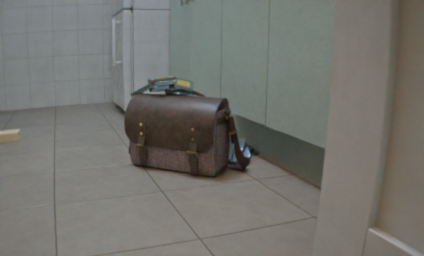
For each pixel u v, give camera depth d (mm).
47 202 1032
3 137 1718
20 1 2544
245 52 1418
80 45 2830
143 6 2186
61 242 815
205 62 1802
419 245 398
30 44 2676
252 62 1378
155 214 978
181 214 982
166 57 2337
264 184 1209
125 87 2297
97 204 1031
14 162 1405
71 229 879
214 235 872
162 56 2326
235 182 1228
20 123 2210
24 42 2653
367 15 417
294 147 1301
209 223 933
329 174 528
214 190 1152
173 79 1305
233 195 1114
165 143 1273
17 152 1549
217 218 961
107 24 2860
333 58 489
